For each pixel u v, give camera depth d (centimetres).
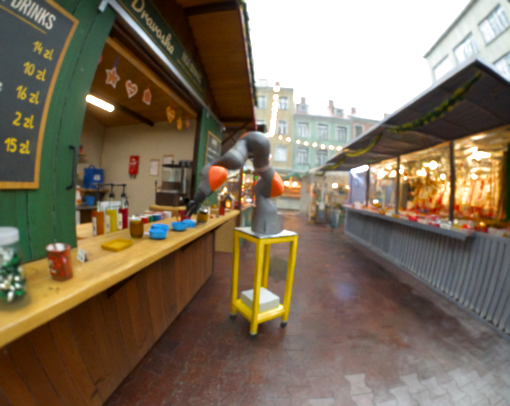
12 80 28.1
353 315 187.5
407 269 298.0
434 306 174.2
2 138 30.2
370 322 170.2
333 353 132.4
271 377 110.5
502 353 60.2
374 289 246.0
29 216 43.8
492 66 56.7
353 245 507.8
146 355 115.3
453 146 199.7
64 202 60.1
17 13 18.4
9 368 22.8
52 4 28.8
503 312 88.1
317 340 151.5
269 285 268.6
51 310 29.1
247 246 465.9
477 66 64.9
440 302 179.2
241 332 163.3
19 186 38.9
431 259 235.7
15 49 24.5
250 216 584.5
